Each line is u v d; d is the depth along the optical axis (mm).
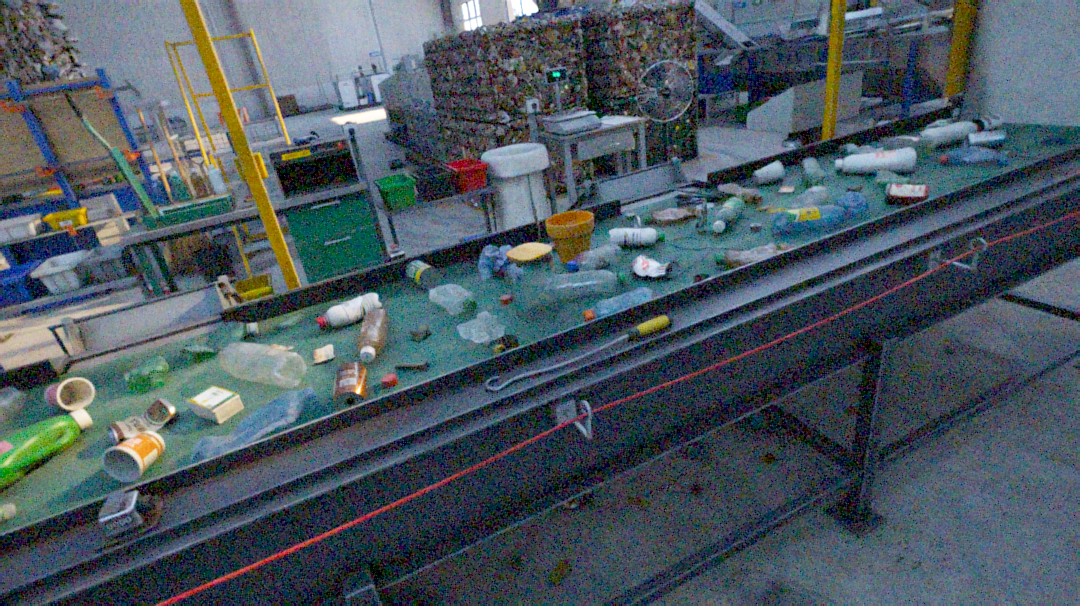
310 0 25264
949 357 2317
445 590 1660
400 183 3405
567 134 3789
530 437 1058
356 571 986
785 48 7139
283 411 1120
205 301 1672
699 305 1206
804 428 1763
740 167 2122
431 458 977
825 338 1349
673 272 1432
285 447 950
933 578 1474
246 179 1622
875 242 1369
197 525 837
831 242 1374
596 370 1066
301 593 959
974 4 2371
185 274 5060
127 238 2866
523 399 1015
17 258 4855
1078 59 2150
